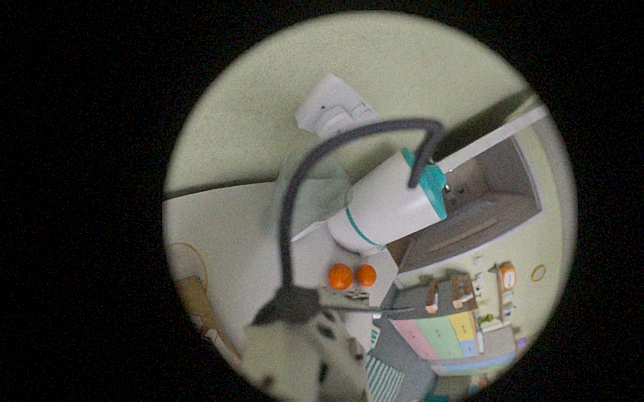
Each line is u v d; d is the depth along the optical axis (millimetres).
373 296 293
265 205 191
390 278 381
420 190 180
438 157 1016
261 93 76
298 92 106
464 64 109
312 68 82
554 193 482
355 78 122
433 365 1066
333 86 101
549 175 488
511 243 863
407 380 790
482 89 196
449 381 897
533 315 626
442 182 216
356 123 188
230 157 118
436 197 177
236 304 91
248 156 145
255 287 125
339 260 272
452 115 338
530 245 732
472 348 733
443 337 885
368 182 232
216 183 129
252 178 194
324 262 241
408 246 2518
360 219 239
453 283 1039
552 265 531
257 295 122
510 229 863
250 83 55
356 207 240
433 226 3207
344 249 299
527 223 729
